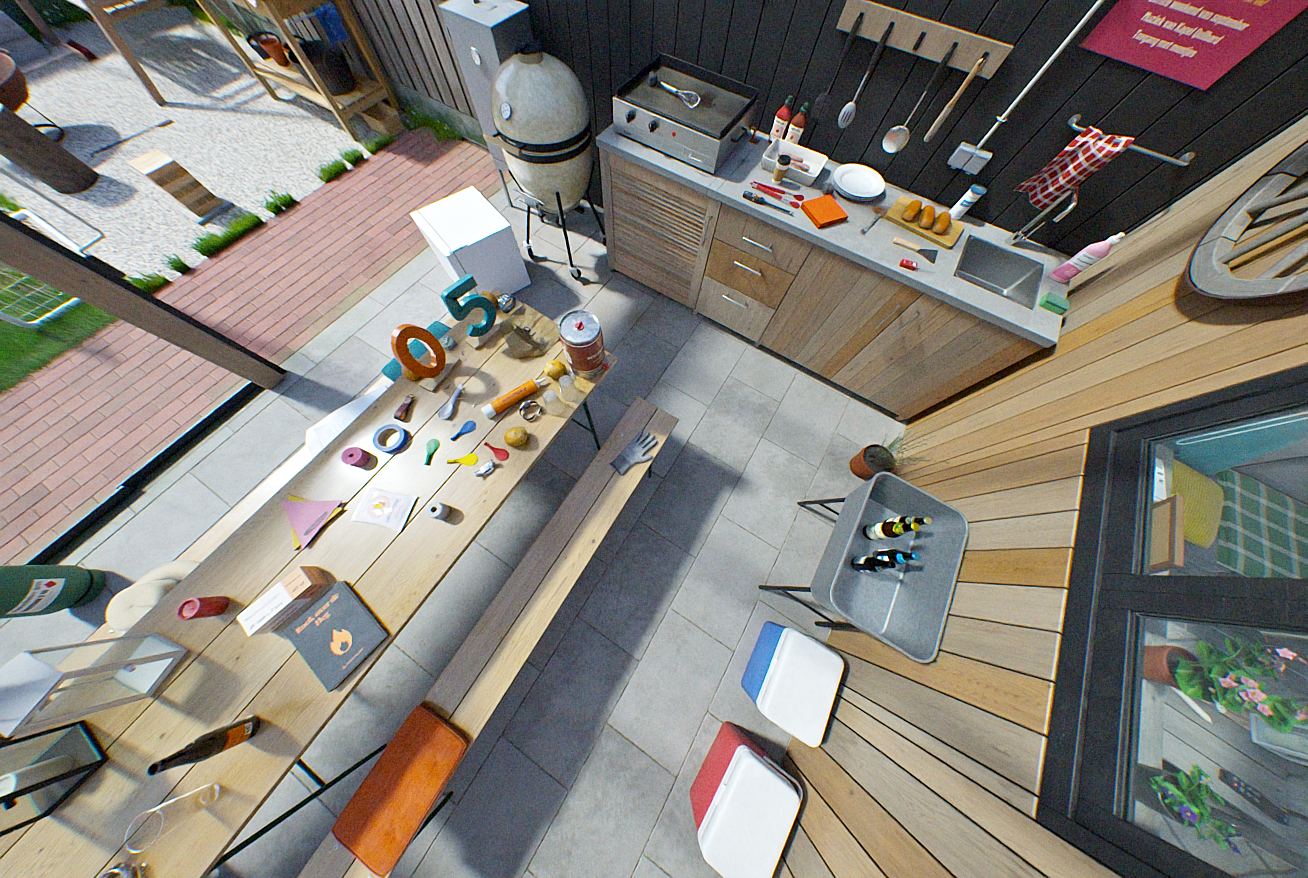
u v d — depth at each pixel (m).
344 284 2.499
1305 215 0.887
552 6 1.935
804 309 1.949
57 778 0.838
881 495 1.482
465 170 3.013
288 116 3.189
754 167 1.756
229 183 2.834
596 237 2.773
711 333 2.467
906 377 1.942
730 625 1.783
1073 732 0.795
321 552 1.130
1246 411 0.842
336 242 2.646
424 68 2.791
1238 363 0.891
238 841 1.419
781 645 1.503
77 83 3.247
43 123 3.018
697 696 1.664
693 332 2.465
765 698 1.406
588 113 1.862
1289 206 0.982
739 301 2.159
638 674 1.688
